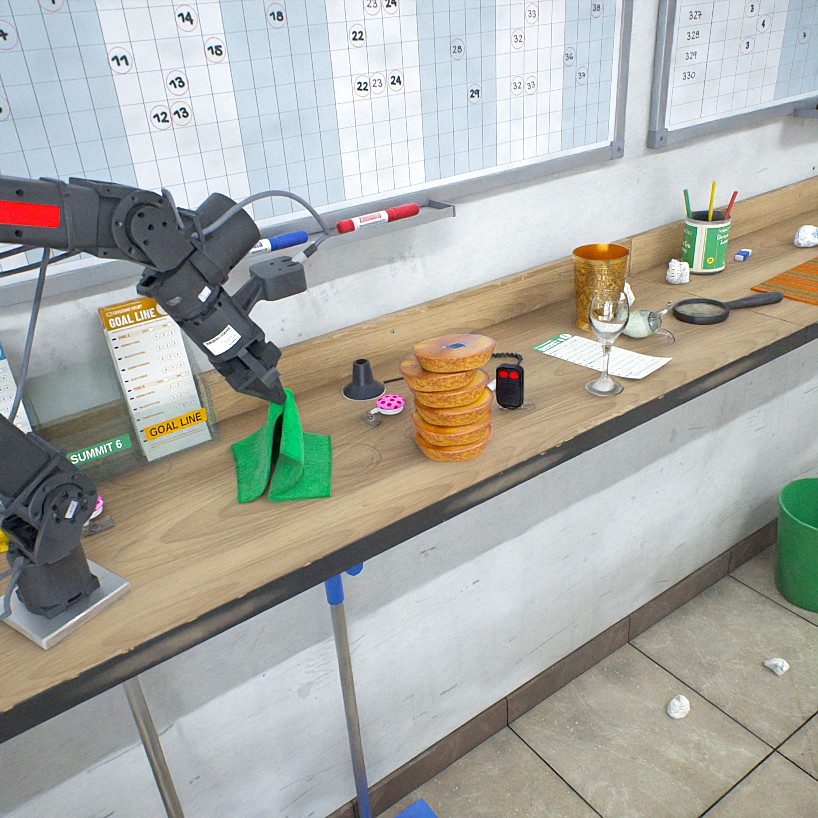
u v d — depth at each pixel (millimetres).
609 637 1913
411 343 1212
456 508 886
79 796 1172
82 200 640
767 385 1947
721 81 1419
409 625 1475
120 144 871
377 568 1371
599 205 1373
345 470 935
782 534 2011
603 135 1296
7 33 778
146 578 785
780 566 2059
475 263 1254
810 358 2026
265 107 951
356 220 1035
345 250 1105
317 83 978
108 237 666
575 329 1260
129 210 669
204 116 913
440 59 1068
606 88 1263
